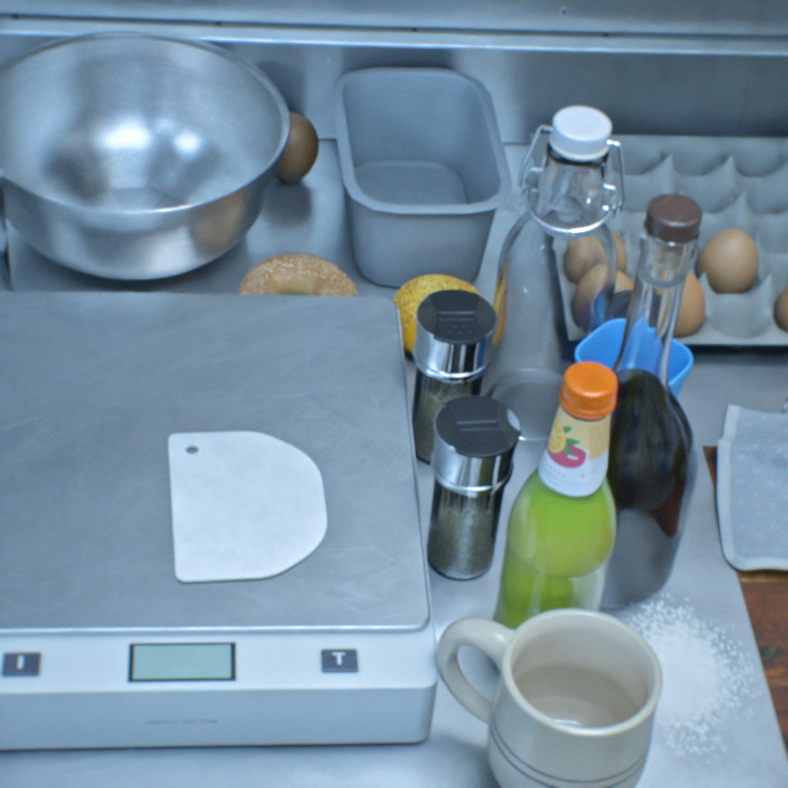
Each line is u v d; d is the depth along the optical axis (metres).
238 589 1.085
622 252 1.361
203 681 1.041
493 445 1.109
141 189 1.448
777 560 1.198
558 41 1.481
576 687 1.087
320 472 1.158
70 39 1.413
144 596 1.076
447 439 1.110
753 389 1.336
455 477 1.120
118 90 1.445
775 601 1.189
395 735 1.077
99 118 1.449
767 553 1.201
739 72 1.502
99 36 1.420
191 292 1.367
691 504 1.248
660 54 1.486
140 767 1.063
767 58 1.496
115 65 1.435
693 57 1.490
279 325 1.256
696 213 1.019
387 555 1.112
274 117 1.389
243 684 1.041
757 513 1.226
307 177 1.479
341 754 1.080
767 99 1.522
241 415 1.190
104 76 1.437
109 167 1.448
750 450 1.255
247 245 1.411
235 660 1.053
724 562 1.212
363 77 1.445
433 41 1.468
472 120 1.452
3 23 1.438
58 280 1.365
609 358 1.239
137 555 1.098
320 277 1.350
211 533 1.110
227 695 1.042
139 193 1.444
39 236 1.312
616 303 1.271
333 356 1.237
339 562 1.106
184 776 1.061
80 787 1.051
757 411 1.313
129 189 1.446
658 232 1.018
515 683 1.065
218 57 1.417
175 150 1.456
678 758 1.096
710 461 1.278
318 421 1.191
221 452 1.160
